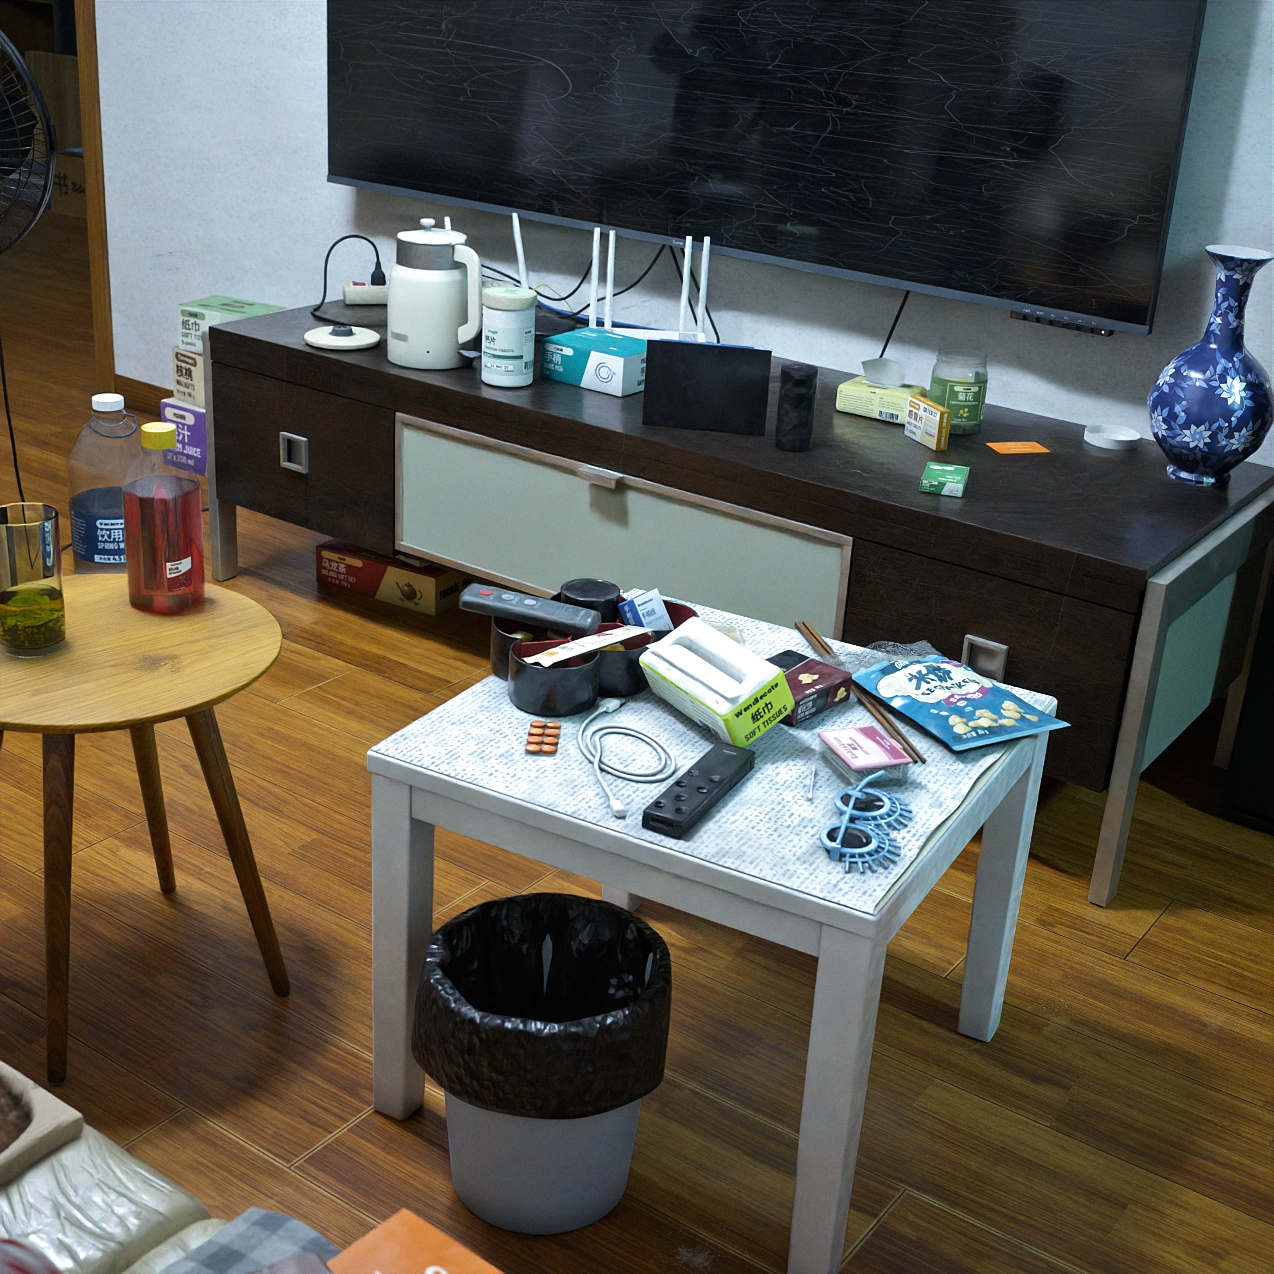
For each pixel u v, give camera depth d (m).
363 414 2.933
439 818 1.721
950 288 2.849
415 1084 1.892
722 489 2.548
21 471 3.837
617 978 1.795
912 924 2.327
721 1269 1.716
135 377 4.291
